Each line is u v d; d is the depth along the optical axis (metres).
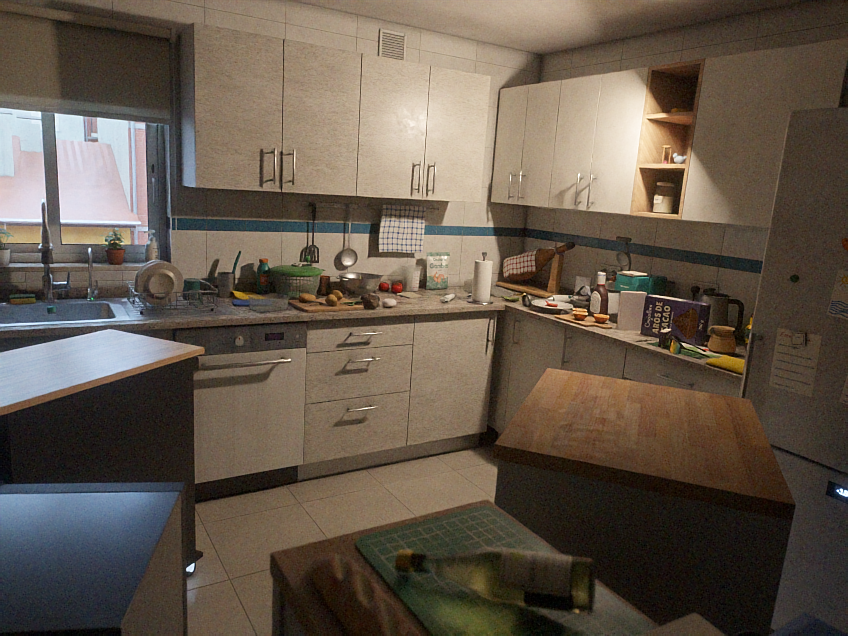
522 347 3.548
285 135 3.035
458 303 3.528
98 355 2.093
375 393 3.317
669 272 3.380
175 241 3.190
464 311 3.454
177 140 3.095
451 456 3.694
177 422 2.230
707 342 2.957
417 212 3.807
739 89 2.651
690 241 3.262
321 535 2.785
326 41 3.368
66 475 1.839
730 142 2.698
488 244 4.212
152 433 2.127
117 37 2.862
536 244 4.259
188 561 2.373
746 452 1.585
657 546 1.441
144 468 2.116
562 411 1.795
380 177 3.340
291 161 3.077
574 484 1.483
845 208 2.014
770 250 2.226
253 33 2.862
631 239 3.429
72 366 1.962
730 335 2.727
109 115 2.900
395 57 3.580
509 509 1.552
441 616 0.914
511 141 3.912
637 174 3.118
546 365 3.388
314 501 3.075
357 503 3.083
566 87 3.492
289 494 3.126
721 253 3.119
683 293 3.314
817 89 2.391
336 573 0.927
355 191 3.284
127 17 2.878
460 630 0.888
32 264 2.952
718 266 3.136
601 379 2.137
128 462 2.048
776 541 1.350
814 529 2.151
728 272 3.093
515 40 3.760
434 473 3.460
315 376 3.114
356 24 3.432
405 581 0.989
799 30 2.750
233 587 2.399
